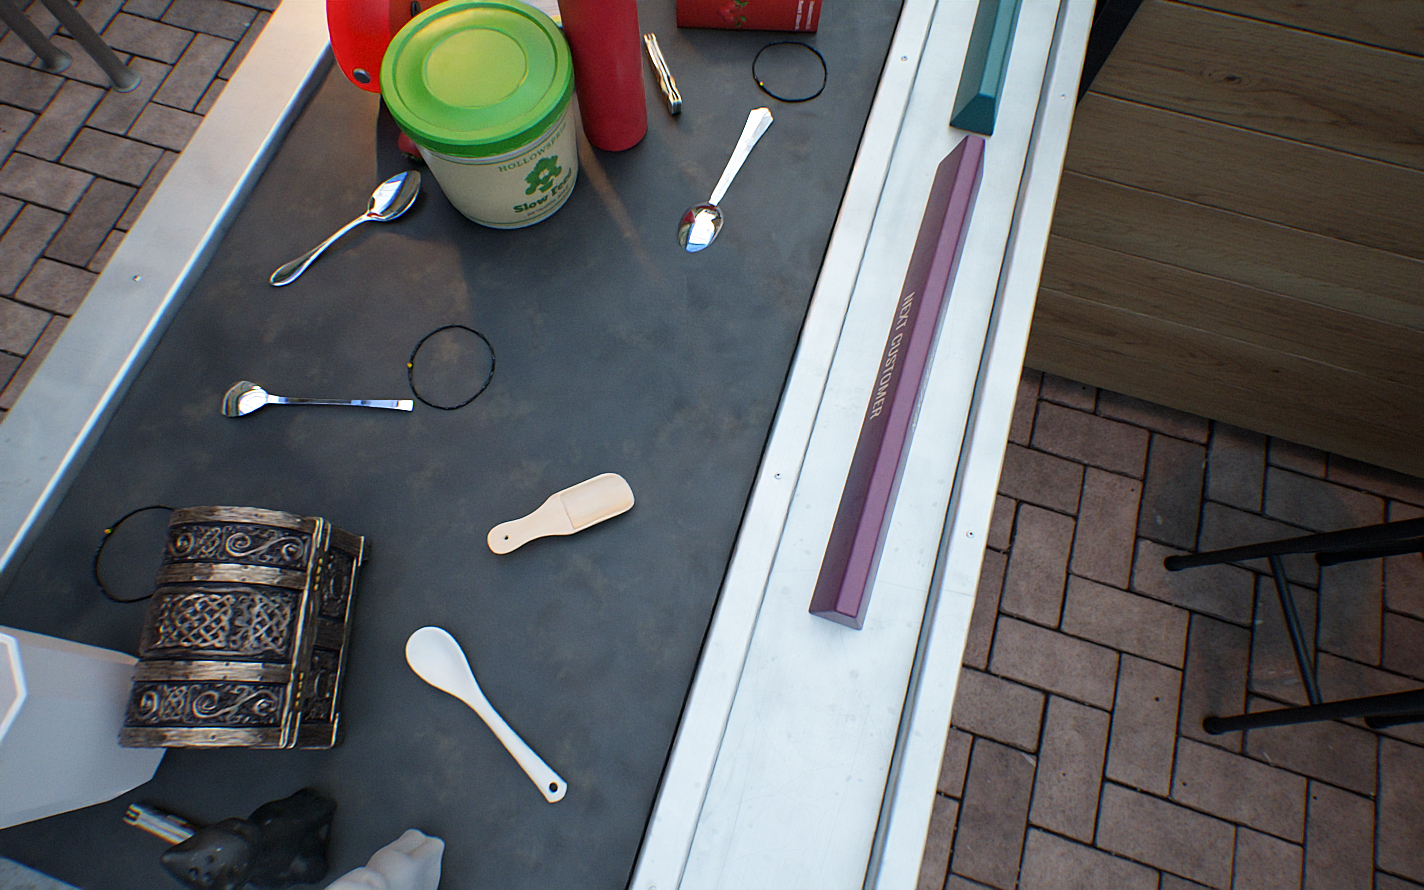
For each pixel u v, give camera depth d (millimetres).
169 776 479
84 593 517
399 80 521
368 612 512
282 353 576
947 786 1262
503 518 533
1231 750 1279
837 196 620
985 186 630
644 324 582
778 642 510
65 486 540
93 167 1683
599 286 593
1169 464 1444
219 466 546
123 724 435
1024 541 1396
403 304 589
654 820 459
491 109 513
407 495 539
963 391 569
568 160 582
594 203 619
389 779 478
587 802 473
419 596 515
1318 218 913
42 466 534
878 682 501
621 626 508
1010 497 1431
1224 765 1271
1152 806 1251
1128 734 1287
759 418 557
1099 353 1293
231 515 426
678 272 597
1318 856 1226
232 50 1793
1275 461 1446
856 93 654
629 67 561
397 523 532
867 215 599
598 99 580
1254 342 1146
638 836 467
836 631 512
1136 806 1251
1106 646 1341
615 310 586
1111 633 1342
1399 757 1273
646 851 453
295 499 538
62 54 1770
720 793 480
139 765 461
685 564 522
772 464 532
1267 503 1418
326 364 572
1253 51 760
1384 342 1062
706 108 650
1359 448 1305
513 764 480
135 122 1722
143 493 540
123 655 488
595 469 544
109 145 1702
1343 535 1040
